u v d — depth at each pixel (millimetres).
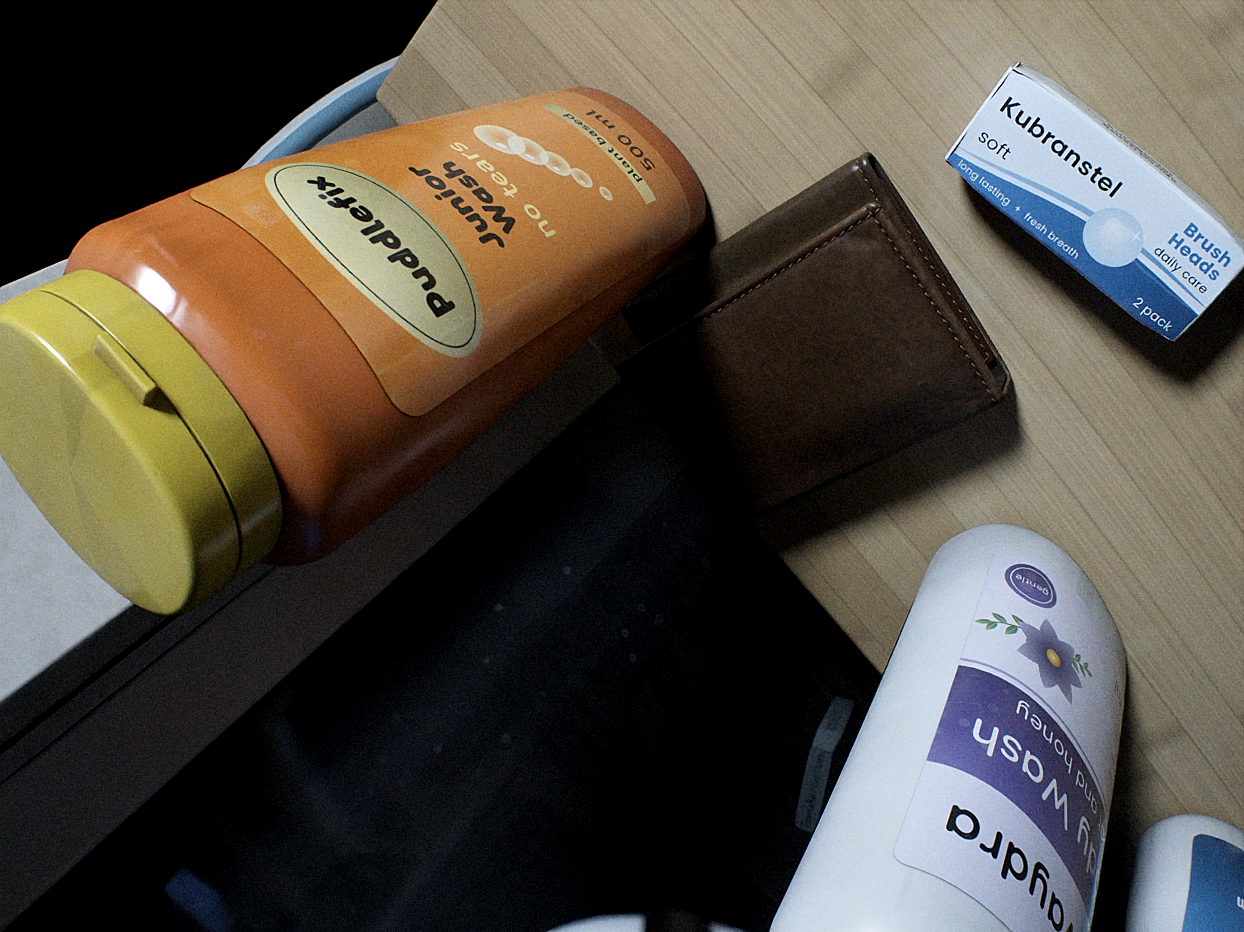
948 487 331
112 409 152
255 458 168
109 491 160
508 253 230
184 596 163
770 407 318
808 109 296
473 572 1576
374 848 1260
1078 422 301
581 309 250
